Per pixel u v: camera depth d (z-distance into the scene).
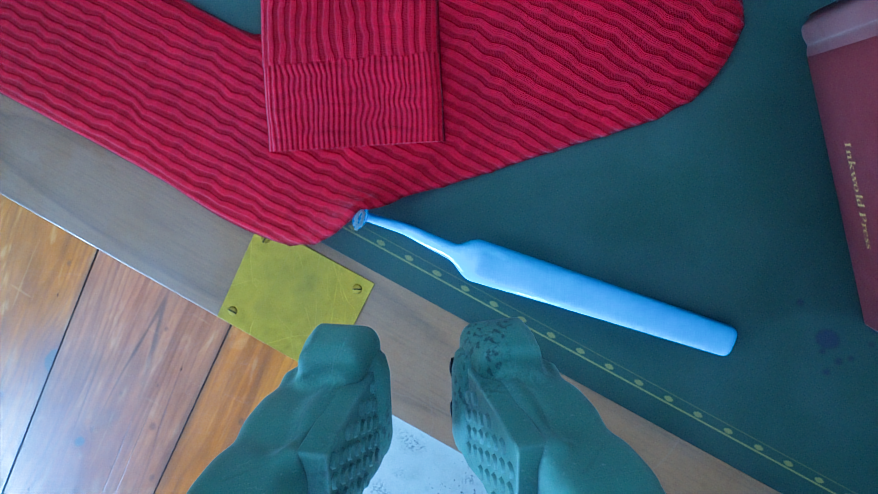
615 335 0.271
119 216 0.300
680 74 0.248
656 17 0.246
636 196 0.261
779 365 0.262
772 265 0.257
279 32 0.267
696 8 0.243
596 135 0.257
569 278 0.256
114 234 0.302
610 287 0.258
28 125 0.300
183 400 1.175
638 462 0.105
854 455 0.263
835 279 0.254
